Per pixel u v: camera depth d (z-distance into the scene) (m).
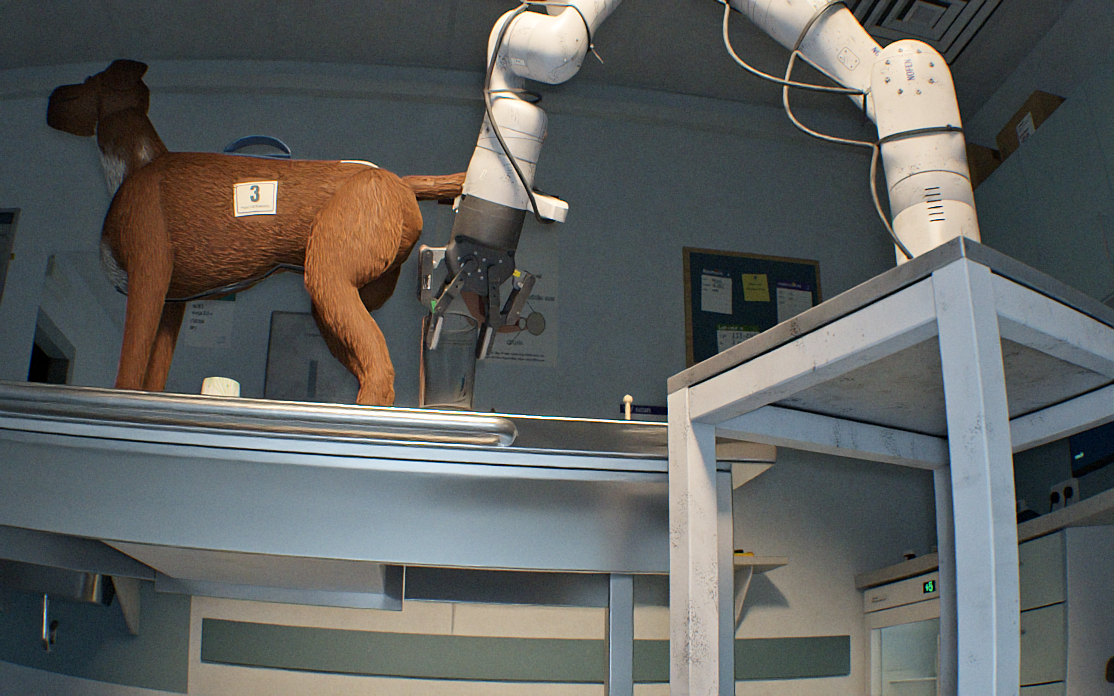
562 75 1.009
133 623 2.529
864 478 3.068
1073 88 2.650
